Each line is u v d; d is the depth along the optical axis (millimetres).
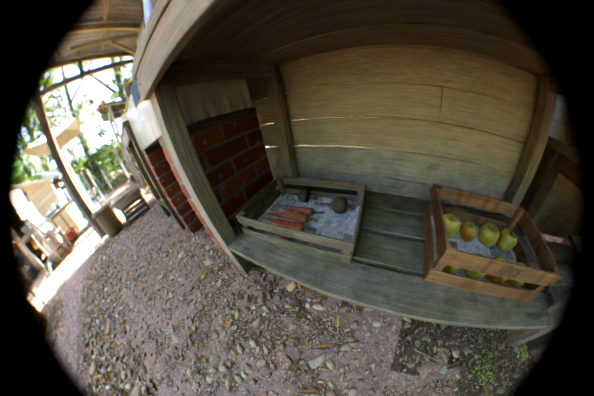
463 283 239
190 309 521
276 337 427
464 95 317
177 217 956
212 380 290
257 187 782
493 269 174
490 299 191
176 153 333
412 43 301
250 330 456
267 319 489
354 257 433
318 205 652
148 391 187
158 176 692
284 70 605
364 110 570
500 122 269
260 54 410
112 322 376
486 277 234
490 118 292
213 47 264
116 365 214
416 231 451
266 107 775
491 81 217
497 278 194
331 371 313
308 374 315
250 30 236
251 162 714
